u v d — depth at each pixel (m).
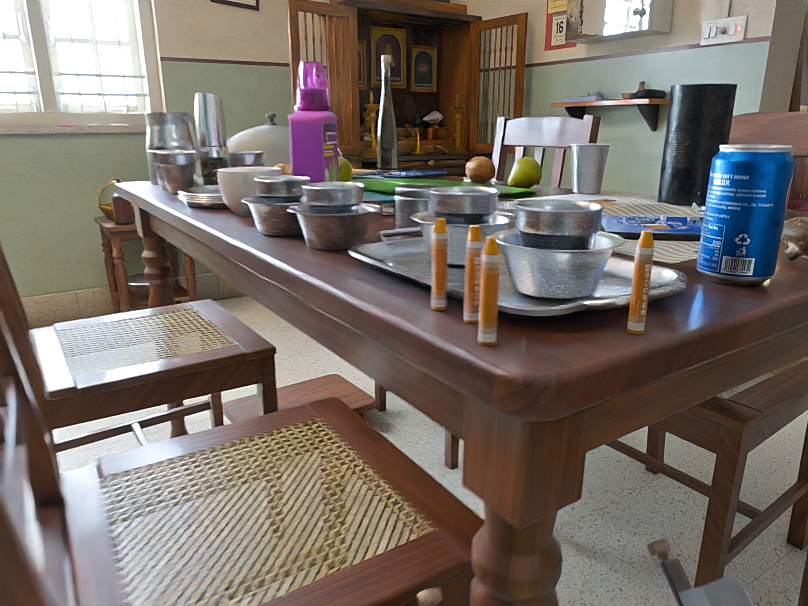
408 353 0.424
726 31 2.247
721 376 0.566
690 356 0.408
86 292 2.804
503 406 0.346
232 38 2.896
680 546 1.308
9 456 0.510
